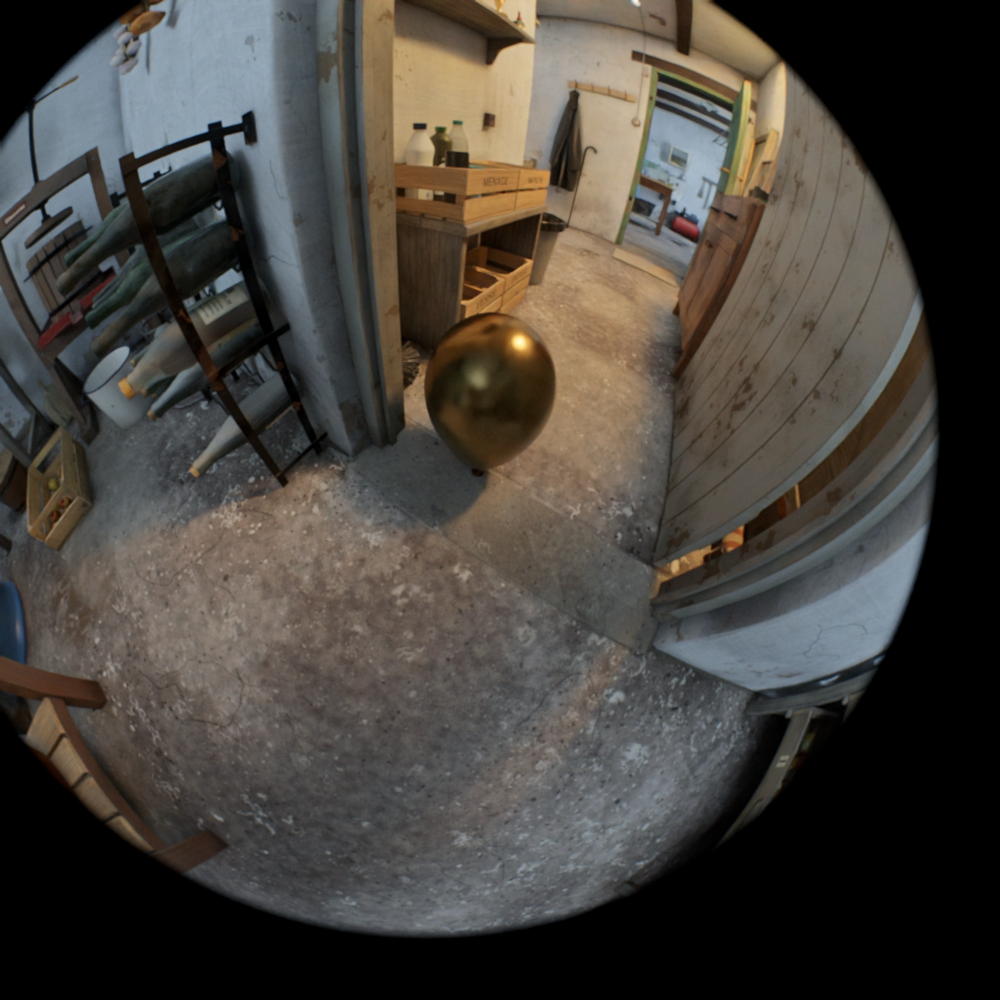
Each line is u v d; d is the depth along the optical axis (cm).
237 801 21.0
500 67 63.5
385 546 64.7
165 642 43.7
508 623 54.2
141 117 30.6
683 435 74.3
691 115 186.6
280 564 60.7
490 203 70.5
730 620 29.2
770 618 20.0
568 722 39.0
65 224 47.9
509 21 32.8
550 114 168.9
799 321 26.4
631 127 136.1
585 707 40.6
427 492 73.2
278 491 72.0
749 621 24.3
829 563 12.7
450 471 77.0
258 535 64.5
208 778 23.2
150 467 73.5
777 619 18.5
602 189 197.9
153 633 44.2
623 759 29.6
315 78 19.8
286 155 25.9
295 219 33.3
